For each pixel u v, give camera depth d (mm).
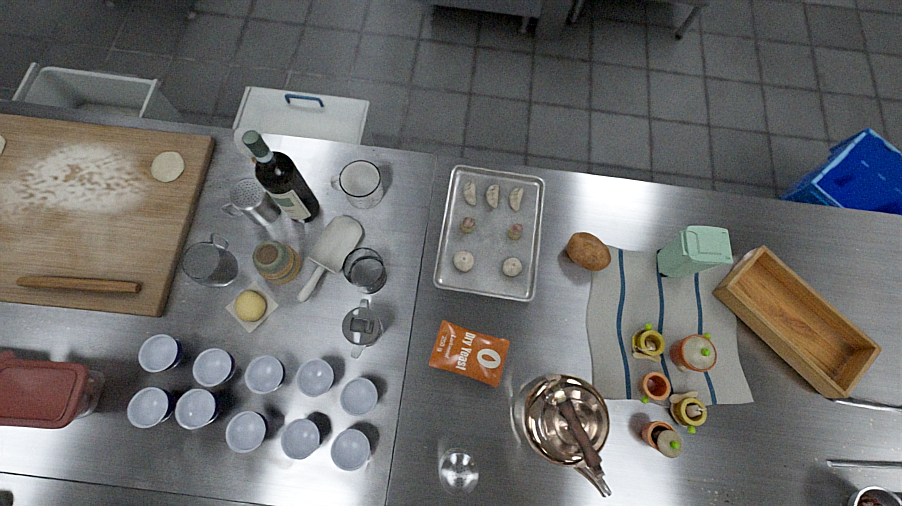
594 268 909
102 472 793
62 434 810
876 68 2193
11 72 1988
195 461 804
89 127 989
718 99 2095
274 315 896
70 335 867
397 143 1947
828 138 2047
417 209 984
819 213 1020
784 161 1997
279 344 878
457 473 734
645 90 2094
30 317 876
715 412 868
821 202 1620
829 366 893
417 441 830
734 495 821
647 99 2078
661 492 818
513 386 870
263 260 845
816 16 2290
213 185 983
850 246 996
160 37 2084
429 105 2017
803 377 888
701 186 1938
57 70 1247
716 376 890
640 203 1010
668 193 1022
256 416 806
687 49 2187
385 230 965
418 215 979
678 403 851
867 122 2084
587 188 1017
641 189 1022
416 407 850
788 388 888
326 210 974
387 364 874
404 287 925
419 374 870
